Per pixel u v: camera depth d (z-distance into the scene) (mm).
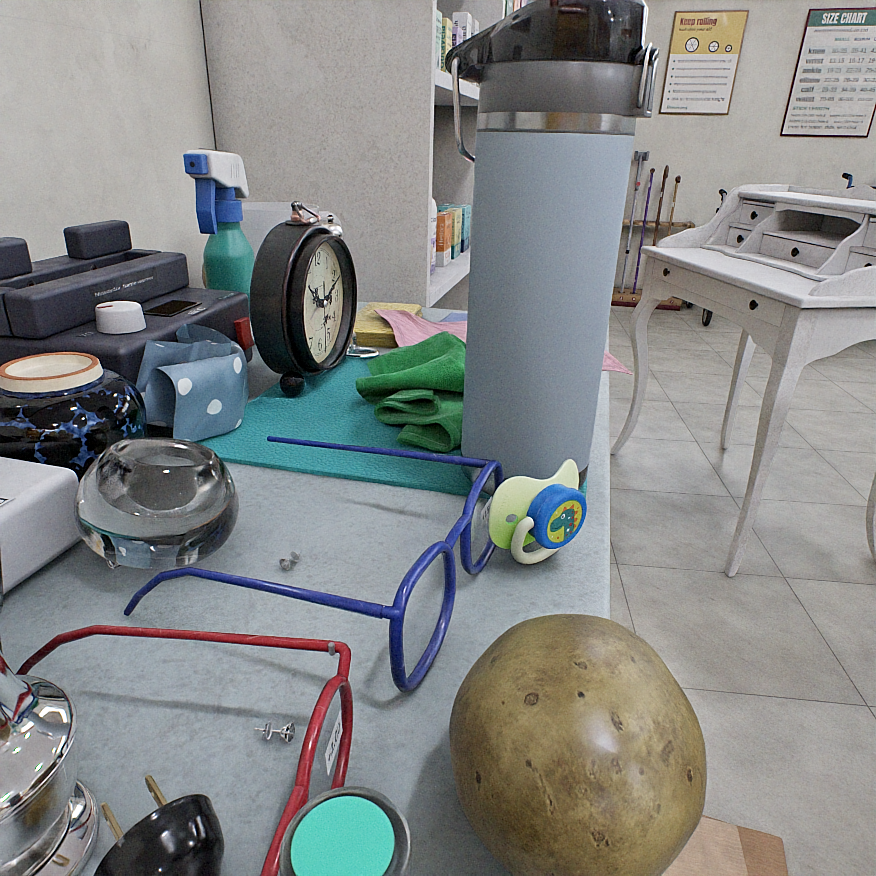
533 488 316
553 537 318
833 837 1120
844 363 3637
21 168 605
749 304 1646
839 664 1496
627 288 4977
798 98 4261
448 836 206
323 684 261
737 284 1681
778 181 4481
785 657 1511
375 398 534
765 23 4157
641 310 2206
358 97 826
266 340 511
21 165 605
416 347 560
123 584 315
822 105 4247
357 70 814
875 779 1226
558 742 158
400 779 224
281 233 510
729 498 2191
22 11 588
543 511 308
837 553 1909
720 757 1257
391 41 792
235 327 573
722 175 4543
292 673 266
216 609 301
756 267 1830
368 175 861
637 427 2724
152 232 791
